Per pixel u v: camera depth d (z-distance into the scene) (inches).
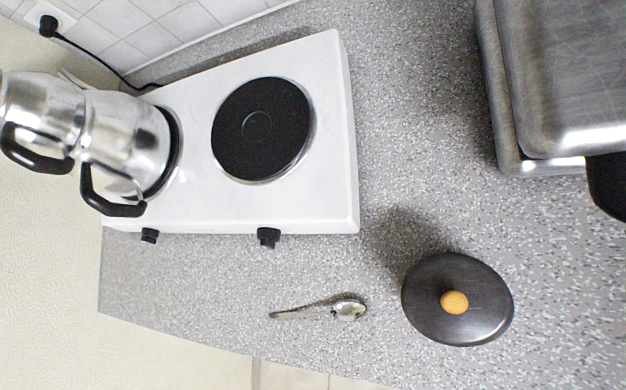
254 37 21.06
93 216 27.67
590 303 9.71
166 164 19.21
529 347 10.32
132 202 21.35
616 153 7.63
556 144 7.92
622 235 9.58
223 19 21.81
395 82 14.89
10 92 12.79
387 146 14.77
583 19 7.92
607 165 7.72
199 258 20.89
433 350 12.06
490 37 11.24
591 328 9.62
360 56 16.23
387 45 15.36
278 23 19.99
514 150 10.27
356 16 16.65
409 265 13.31
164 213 19.49
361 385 41.65
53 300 23.78
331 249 15.74
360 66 16.17
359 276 14.64
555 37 8.16
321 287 15.71
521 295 10.66
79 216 26.48
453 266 10.10
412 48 14.54
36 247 23.06
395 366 12.84
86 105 15.67
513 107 9.03
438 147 13.28
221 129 17.31
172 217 19.02
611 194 7.66
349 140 13.65
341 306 14.78
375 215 14.66
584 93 7.65
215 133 17.53
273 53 16.44
